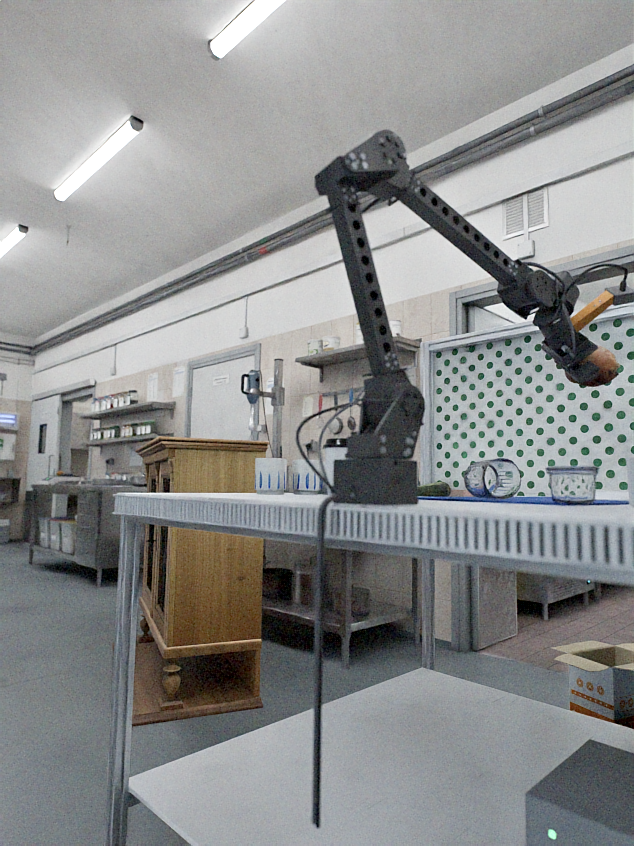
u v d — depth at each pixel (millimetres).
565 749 1484
